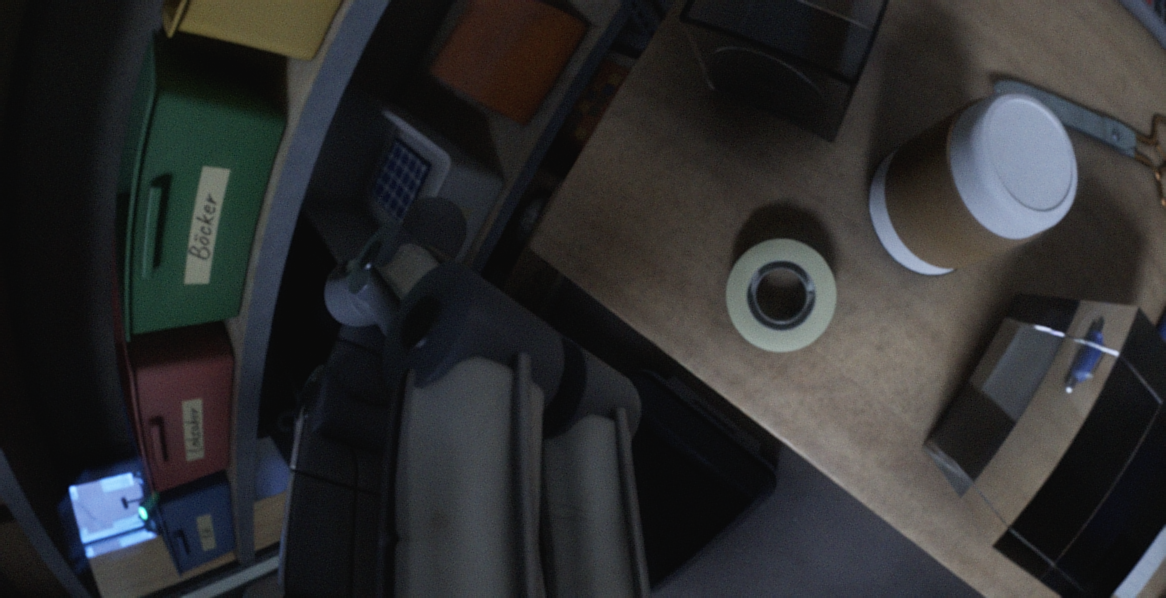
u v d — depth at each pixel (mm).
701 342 228
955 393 166
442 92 838
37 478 271
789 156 201
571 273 259
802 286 203
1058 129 68
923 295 174
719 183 218
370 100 700
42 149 267
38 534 175
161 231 299
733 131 213
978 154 83
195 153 296
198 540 527
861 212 187
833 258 195
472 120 803
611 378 67
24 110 204
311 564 59
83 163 357
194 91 269
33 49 171
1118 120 100
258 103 355
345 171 867
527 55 669
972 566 153
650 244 237
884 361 185
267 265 435
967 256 117
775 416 211
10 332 271
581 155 253
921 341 175
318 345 978
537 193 1240
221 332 485
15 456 198
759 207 210
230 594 1283
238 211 379
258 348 483
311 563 60
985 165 82
